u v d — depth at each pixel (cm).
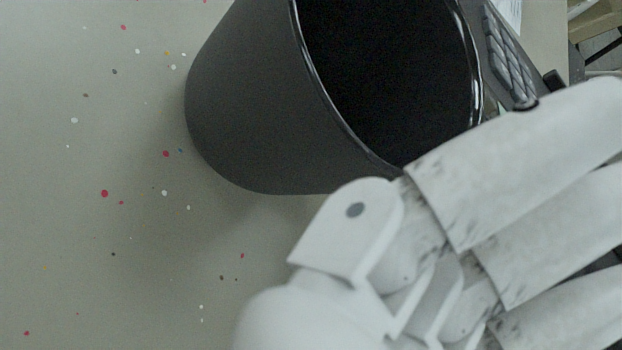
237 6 15.2
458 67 18.5
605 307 8.5
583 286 8.9
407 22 19.2
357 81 21.2
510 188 6.4
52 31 17.1
